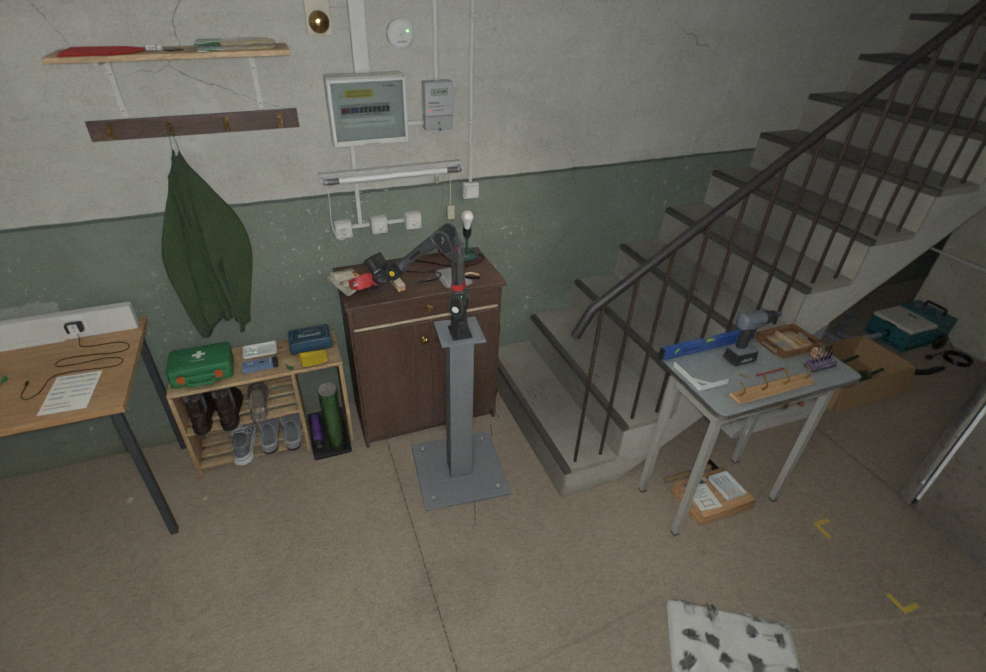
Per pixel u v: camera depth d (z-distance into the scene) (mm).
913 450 2707
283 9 1889
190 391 2249
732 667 1827
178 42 1840
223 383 2293
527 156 2512
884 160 2496
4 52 1705
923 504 2322
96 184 1986
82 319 2125
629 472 2572
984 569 2173
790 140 2764
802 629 1970
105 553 2196
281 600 2041
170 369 2235
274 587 2083
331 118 2037
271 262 2373
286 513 2363
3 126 1804
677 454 2670
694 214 2880
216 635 1933
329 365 2412
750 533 2301
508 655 1886
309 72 2022
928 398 3035
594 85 2433
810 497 2461
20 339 2096
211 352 2334
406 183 2385
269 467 2577
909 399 3027
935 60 1816
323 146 2182
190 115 1954
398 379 2487
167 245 2062
